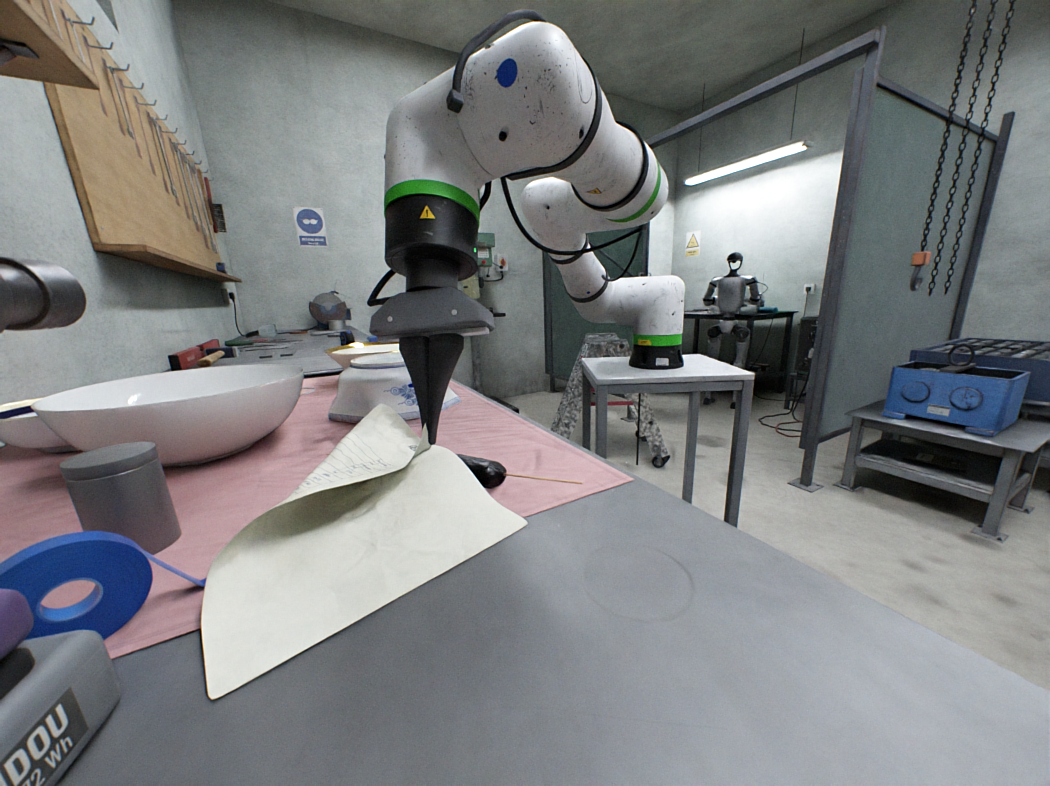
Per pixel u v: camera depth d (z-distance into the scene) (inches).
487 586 10.00
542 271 156.02
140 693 7.55
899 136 73.24
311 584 10.17
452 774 6.08
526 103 13.26
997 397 61.85
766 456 95.19
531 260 152.66
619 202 23.16
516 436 20.45
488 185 17.37
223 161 102.97
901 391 72.03
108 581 8.64
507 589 9.87
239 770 6.23
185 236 66.41
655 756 6.21
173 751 6.54
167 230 57.66
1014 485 64.15
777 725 6.58
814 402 76.11
